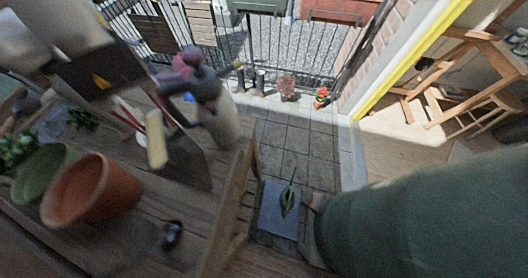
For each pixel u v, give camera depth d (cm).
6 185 35.8
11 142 32.4
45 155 32.9
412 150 138.3
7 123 48.8
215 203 37.8
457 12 69.6
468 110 140.2
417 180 27.9
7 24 21.5
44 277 20.9
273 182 122.8
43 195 27.6
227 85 176.5
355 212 42.4
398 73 103.6
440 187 22.8
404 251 24.3
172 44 152.2
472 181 19.1
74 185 30.2
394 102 168.6
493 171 17.7
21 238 26.1
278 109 166.1
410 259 23.1
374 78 116.1
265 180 123.7
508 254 13.6
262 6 95.0
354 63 126.2
